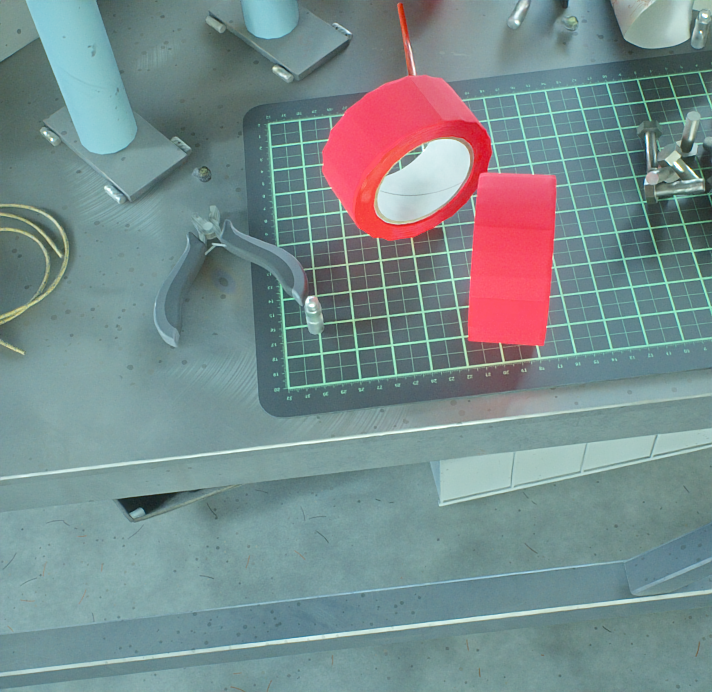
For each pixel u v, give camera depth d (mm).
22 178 938
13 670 1291
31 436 807
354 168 799
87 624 1315
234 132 949
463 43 985
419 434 795
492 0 1011
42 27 828
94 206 917
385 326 833
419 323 832
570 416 794
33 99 986
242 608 1311
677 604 1306
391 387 805
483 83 955
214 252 883
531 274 730
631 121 921
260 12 970
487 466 1508
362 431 791
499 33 989
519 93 946
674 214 868
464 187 857
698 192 871
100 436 803
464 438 891
